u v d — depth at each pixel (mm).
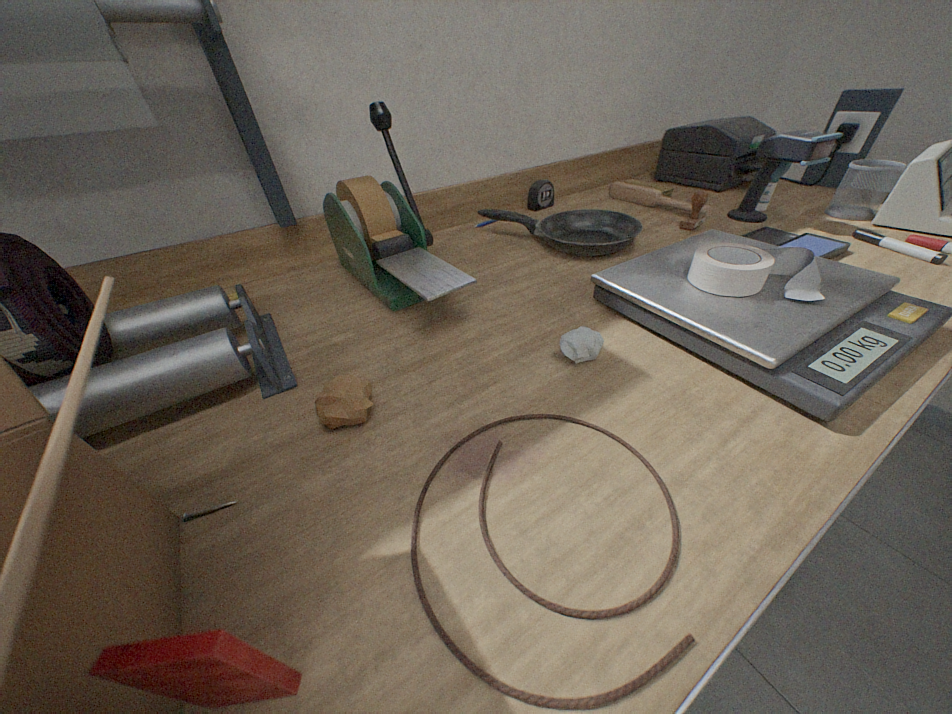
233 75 530
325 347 511
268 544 296
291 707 218
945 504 1139
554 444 356
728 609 243
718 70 1152
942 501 1147
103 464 256
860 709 803
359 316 573
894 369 410
